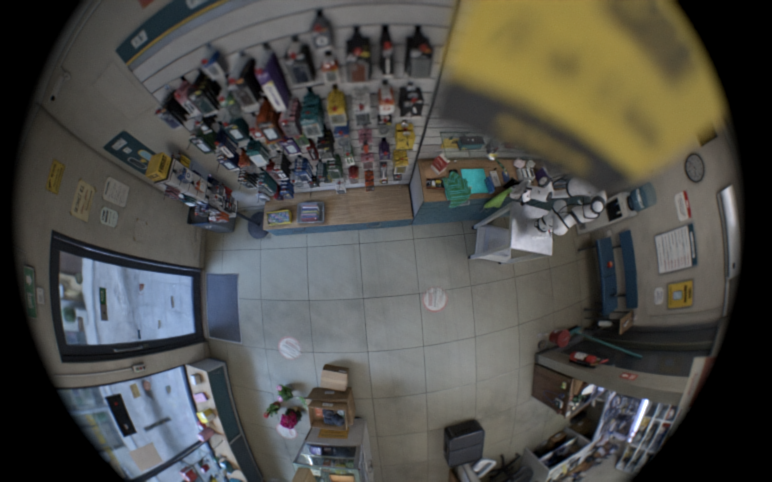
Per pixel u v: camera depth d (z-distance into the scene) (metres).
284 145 1.311
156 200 1.602
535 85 0.148
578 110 0.144
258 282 2.306
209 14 0.442
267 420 1.772
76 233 0.558
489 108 0.200
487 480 1.337
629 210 1.501
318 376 2.004
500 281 2.289
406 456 1.641
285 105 0.869
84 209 0.660
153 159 0.947
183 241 2.007
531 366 1.948
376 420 1.835
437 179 1.651
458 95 0.200
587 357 1.206
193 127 0.950
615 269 1.816
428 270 2.346
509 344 2.063
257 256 2.393
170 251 1.768
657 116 0.078
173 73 0.612
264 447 1.607
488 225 2.270
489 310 2.198
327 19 0.617
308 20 0.607
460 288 2.283
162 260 1.624
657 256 1.131
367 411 1.875
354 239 2.451
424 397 1.921
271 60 0.695
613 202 1.779
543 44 0.109
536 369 1.879
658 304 0.983
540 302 2.189
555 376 1.513
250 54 0.691
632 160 0.144
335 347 2.110
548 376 1.627
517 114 0.190
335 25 0.649
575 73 0.114
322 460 1.214
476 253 2.186
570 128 0.169
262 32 0.607
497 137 0.235
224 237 2.457
